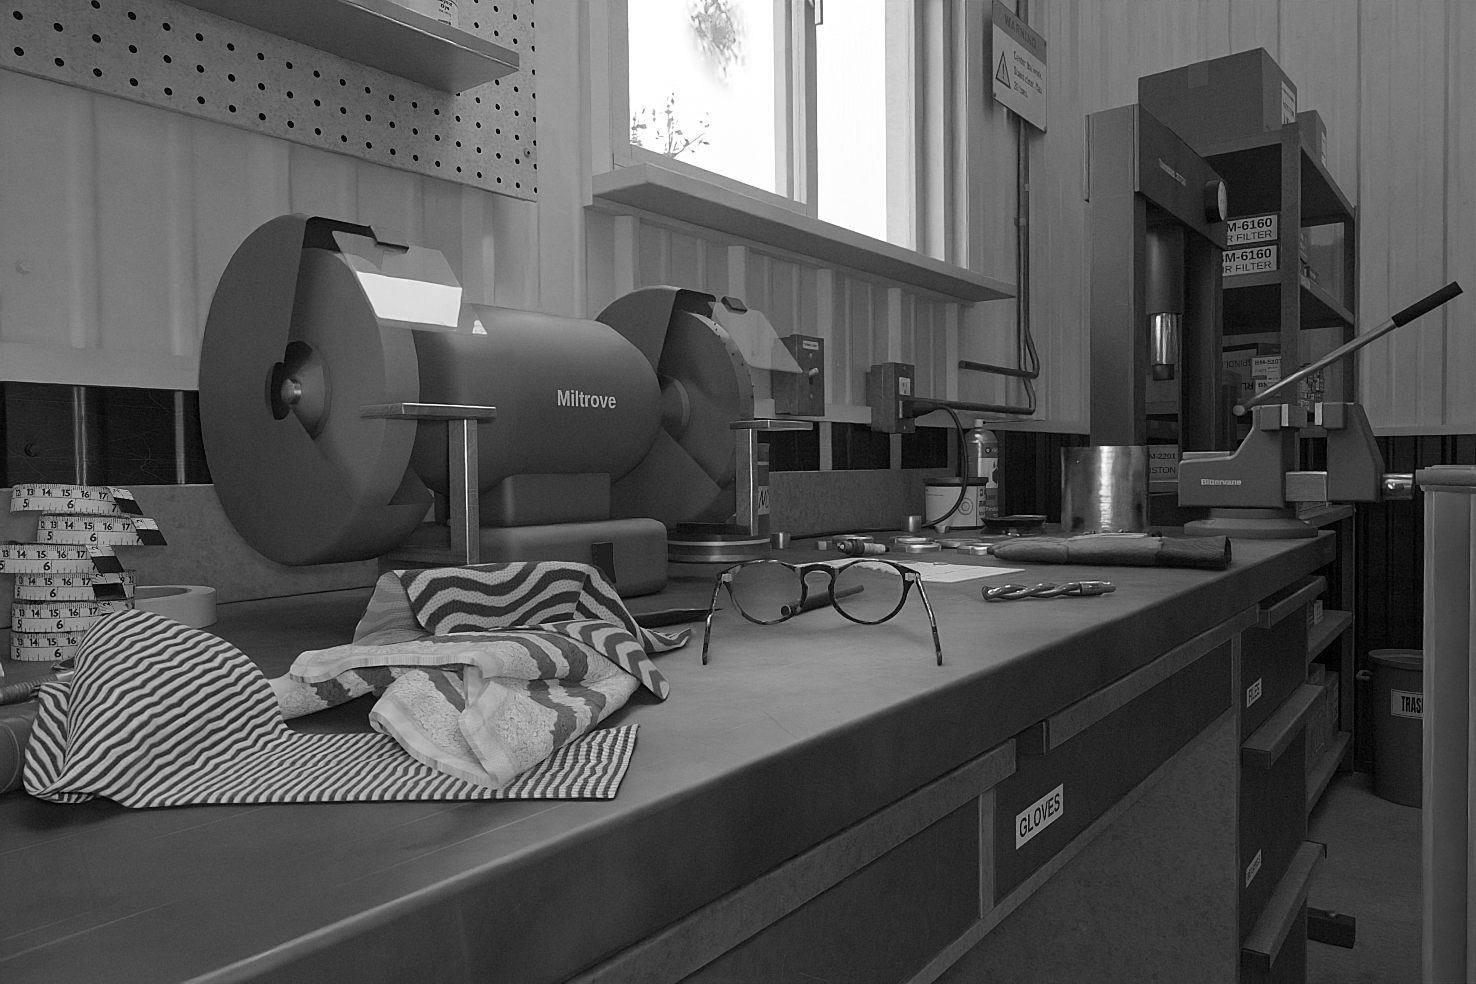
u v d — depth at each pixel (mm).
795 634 666
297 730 436
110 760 332
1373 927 2198
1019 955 1350
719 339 960
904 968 549
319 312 698
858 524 1659
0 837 312
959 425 1661
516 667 444
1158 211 1951
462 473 668
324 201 960
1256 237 2505
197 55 830
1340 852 2618
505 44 1079
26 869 286
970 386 2080
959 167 2021
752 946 440
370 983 255
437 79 986
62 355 771
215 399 755
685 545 1156
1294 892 1371
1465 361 3098
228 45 849
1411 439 3188
